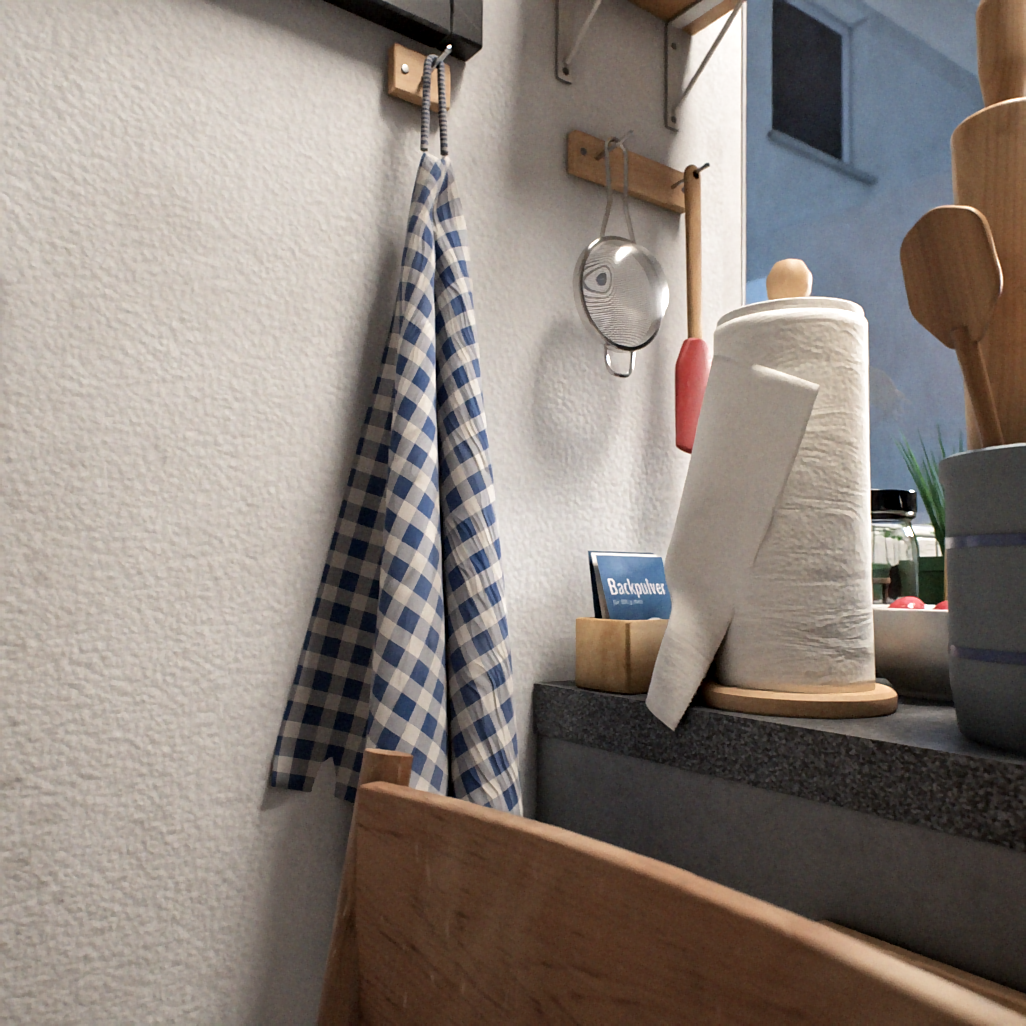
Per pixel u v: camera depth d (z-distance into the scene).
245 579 0.594
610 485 0.795
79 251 0.545
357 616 0.638
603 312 0.723
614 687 0.669
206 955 0.568
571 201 0.784
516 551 0.729
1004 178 0.503
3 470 0.515
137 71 0.571
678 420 0.788
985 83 0.532
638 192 0.819
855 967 0.228
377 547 0.646
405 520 0.581
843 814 0.502
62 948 0.521
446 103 0.696
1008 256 0.499
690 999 0.276
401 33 0.685
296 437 0.621
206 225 0.591
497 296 0.730
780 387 0.584
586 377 0.784
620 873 0.303
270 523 0.606
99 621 0.540
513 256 0.742
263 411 0.607
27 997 0.510
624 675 0.661
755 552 0.592
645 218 0.838
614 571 0.720
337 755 0.627
